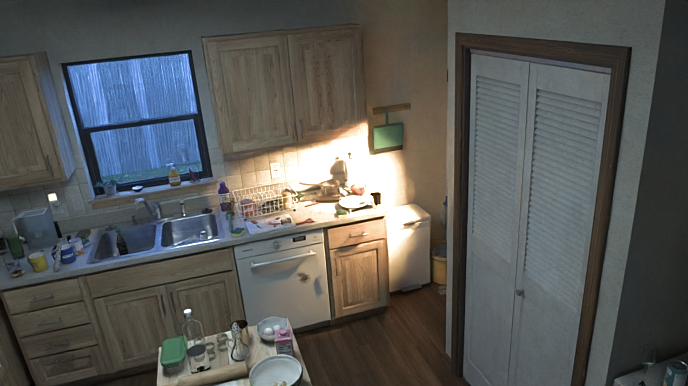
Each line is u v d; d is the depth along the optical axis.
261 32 3.191
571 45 1.685
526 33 1.926
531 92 2.007
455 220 2.751
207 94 3.384
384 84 3.762
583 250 1.883
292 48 3.143
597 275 1.756
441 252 4.206
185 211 3.511
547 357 2.210
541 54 1.850
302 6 3.388
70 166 3.120
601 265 1.740
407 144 3.992
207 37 3.085
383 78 3.744
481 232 2.610
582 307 1.883
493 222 2.475
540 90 1.970
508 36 2.029
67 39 3.012
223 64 3.051
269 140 3.295
